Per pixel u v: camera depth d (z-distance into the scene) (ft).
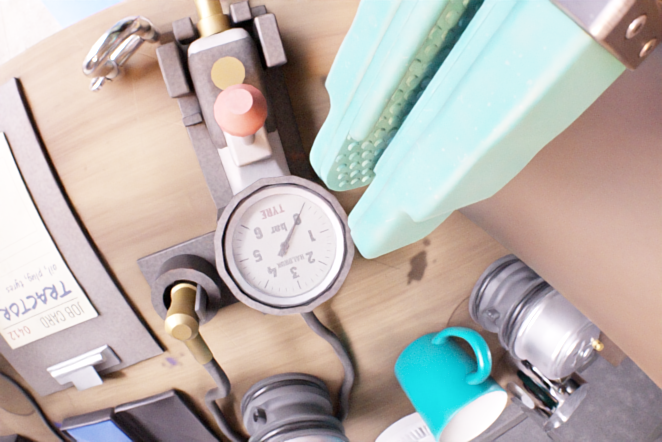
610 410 1.338
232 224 0.529
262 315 0.839
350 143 0.259
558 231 0.392
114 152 0.583
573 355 0.773
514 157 0.190
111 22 0.486
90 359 0.674
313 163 0.298
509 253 1.077
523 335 0.873
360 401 1.104
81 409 0.751
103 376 0.743
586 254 0.345
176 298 0.623
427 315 1.043
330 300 0.891
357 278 0.894
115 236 0.642
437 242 0.943
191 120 0.586
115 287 0.667
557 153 0.373
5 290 0.552
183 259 0.674
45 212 0.552
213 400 0.789
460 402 0.798
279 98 0.650
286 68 0.643
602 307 0.343
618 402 1.354
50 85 0.481
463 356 0.953
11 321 0.578
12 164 0.483
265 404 0.857
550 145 0.386
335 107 0.244
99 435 0.753
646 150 0.245
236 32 0.495
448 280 1.016
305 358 0.941
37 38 1.966
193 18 0.543
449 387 0.852
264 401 0.855
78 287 0.626
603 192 0.303
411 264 0.939
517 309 0.903
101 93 0.532
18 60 0.430
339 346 0.918
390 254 0.901
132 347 0.732
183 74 0.502
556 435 1.370
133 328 0.716
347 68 0.219
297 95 0.672
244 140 0.507
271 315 0.848
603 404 1.389
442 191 0.182
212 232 0.707
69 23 2.022
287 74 0.649
